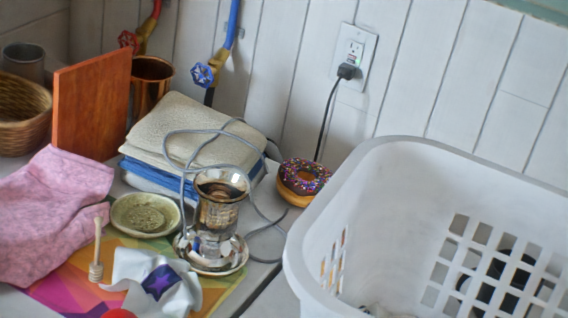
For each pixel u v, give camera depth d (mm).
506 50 1265
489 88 1306
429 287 1233
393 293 1146
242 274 1180
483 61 1291
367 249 1100
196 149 1234
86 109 1251
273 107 1534
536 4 896
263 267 1203
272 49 1478
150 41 1613
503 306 1149
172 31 1575
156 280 1082
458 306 1208
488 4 1248
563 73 1237
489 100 1315
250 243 1244
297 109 1508
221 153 1252
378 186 1064
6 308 1047
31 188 1231
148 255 1097
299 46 1449
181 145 1248
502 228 1055
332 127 1488
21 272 1068
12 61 1378
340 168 972
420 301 1140
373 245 1104
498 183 1038
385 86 1397
